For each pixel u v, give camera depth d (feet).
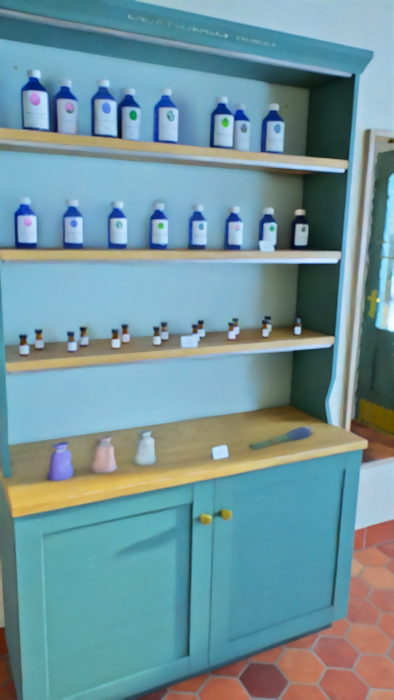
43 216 5.648
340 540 6.544
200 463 5.604
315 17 6.620
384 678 6.324
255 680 6.254
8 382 5.830
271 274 7.003
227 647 6.102
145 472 5.368
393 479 8.889
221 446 5.788
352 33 6.889
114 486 5.063
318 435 6.454
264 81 6.402
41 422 6.075
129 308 6.258
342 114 6.217
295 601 6.456
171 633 5.748
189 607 5.783
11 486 5.017
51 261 5.005
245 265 6.810
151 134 5.968
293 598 6.432
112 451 5.373
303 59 5.644
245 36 5.229
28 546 4.829
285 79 6.298
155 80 5.870
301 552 6.339
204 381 6.886
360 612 7.417
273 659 6.567
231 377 7.051
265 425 6.746
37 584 4.940
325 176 6.555
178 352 5.731
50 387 6.040
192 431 6.489
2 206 5.459
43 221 5.658
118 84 5.711
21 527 4.766
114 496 5.043
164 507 5.367
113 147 5.019
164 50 5.375
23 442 6.031
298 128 6.749
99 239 5.949
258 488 5.869
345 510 6.479
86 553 5.123
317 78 6.228
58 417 6.149
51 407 6.091
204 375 6.869
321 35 6.704
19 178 5.476
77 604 5.190
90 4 4.574
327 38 6.749
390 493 8.925
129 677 5.594
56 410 6.123
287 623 6.435
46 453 5.764
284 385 7.451
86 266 5.946
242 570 6.002
